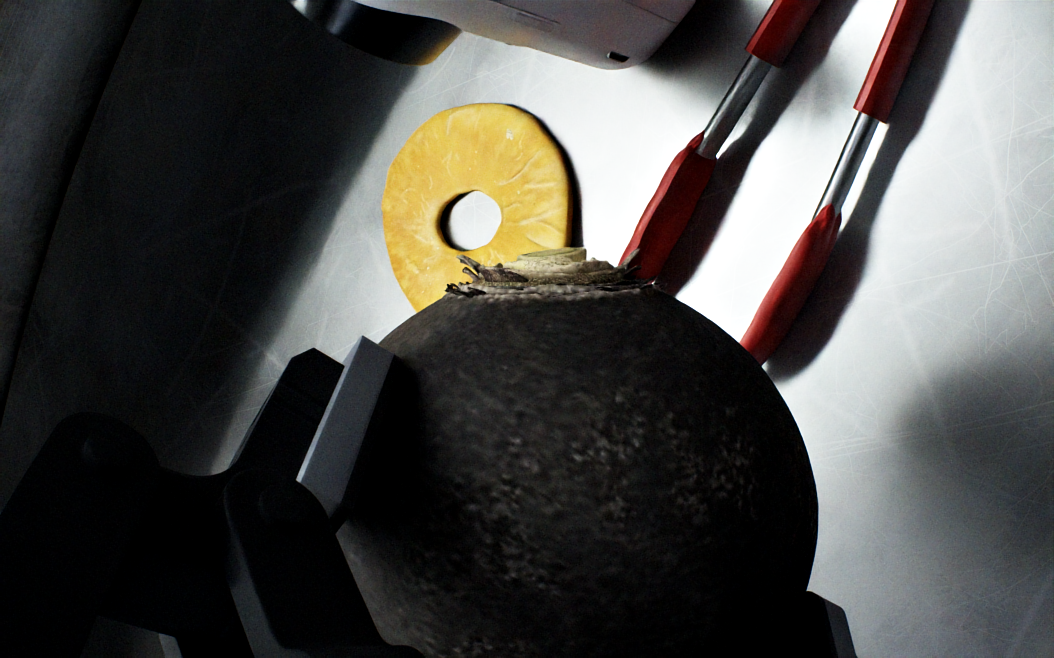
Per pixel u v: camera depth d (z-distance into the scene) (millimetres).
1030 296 213
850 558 243
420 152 315
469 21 204
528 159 291
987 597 221
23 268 497
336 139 348
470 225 313
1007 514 218
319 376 127
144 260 429
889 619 237
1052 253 210
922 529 232
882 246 236
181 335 412
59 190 481
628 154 278
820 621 146
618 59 249
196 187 401
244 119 380
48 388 502
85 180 465
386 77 332
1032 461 214
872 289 238
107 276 452
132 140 434
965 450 225
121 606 92
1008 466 218
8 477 555
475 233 311
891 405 236
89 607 72
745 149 256
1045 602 211
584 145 286
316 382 125
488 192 301
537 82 295
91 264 462
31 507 75
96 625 491
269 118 370
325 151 351
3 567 68
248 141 379
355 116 342
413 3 188
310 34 355
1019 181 213
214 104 393
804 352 250
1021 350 215
